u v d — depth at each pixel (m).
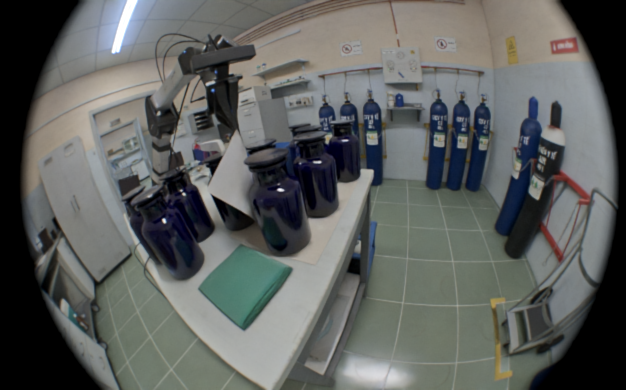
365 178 0.619
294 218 0.319
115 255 1.185
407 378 0.473
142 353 0.446
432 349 0.576
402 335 0.723
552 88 0.387
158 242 0.240
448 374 0.396
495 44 0.975
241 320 0.209
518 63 0.717
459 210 1.578
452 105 1.706
